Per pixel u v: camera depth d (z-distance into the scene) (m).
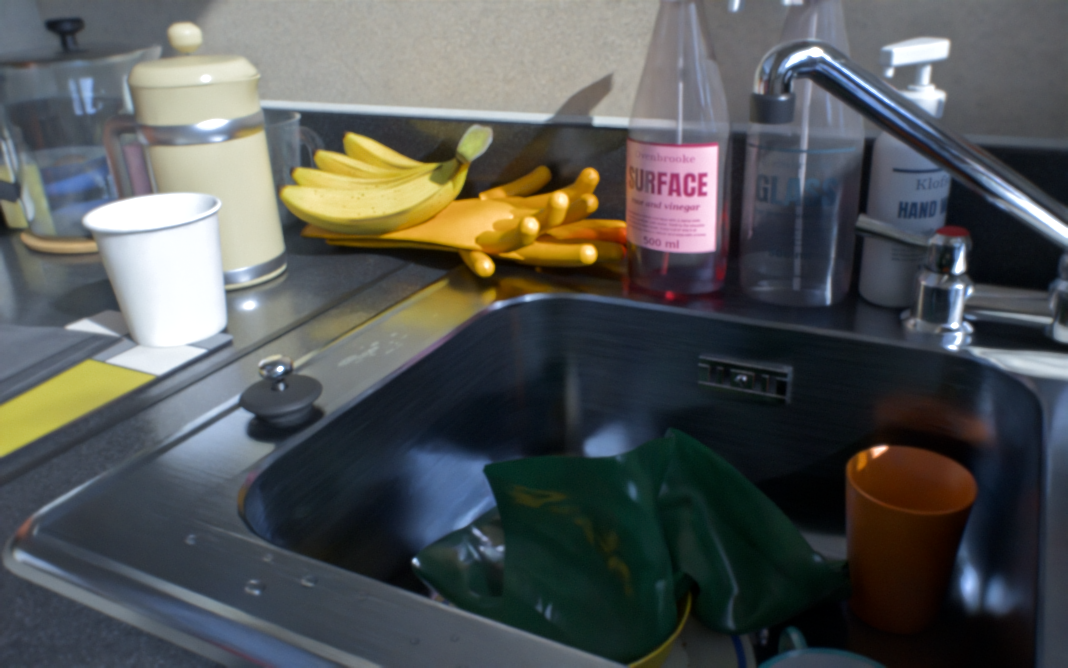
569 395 0.701
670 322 0.643
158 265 0.591
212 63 0.674
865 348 0.583
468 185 0.845
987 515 0.551
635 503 0.457
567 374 0.695
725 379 0.637
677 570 0.500
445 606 0.361
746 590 0.519
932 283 0.566
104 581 0.383
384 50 0.854
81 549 0.406
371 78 0.873
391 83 0.865
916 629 0.551
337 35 0.873
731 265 0.733
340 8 0.859
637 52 0.738
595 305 0.668
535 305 0.676
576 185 0.722
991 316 0.562
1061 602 0.347
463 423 0.639
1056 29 0.597
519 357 0.683
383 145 0.874
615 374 0.679
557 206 0.675
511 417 0.692
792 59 0.449
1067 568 0.365
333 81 0.897
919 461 0.568
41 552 0.404
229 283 0.725
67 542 0.412
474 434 0.653
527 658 0.332
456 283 0.705
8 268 0.810
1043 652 0.324
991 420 0.545
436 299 0.675
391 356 0.584
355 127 0.882
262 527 0.462
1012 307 0.554
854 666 0.427
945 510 0.561
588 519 0.475
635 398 0.677
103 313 0.688
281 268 0.761
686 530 0.521
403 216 0.750
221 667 0.343
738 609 0.516
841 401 0.601
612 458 0.454
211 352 0.617
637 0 0.722
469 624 0.350
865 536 0.536
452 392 0.622
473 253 0.718
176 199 0.653
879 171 0.592
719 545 0.532
